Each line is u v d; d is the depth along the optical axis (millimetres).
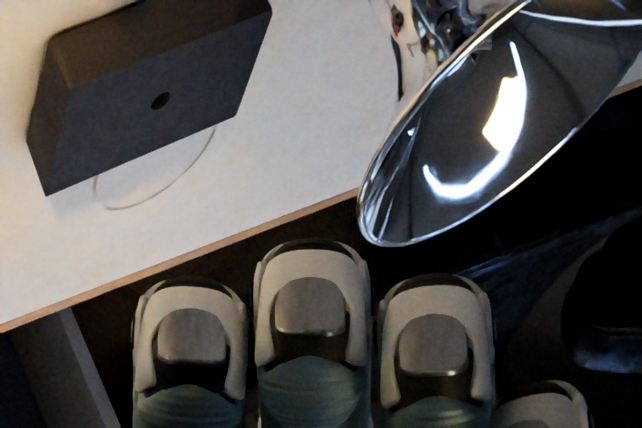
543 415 198
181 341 199
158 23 682
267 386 199
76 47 665
